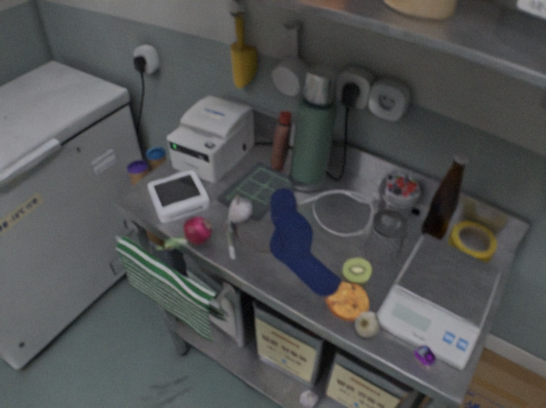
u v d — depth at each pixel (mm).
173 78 1302
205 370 1569
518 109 750
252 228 953
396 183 884
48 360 1551
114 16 1279
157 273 928
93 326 1678
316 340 1090
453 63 776
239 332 1356
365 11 564
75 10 1382
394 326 760
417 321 754
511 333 1113
